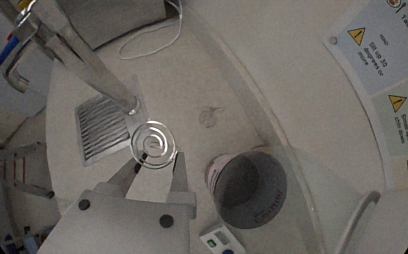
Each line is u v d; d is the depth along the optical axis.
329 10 0.065
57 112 0.260
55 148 0.232
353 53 0.065
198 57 0.330
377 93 0.056
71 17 0.181
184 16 0.348
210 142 0.270
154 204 0.051
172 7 0.406
